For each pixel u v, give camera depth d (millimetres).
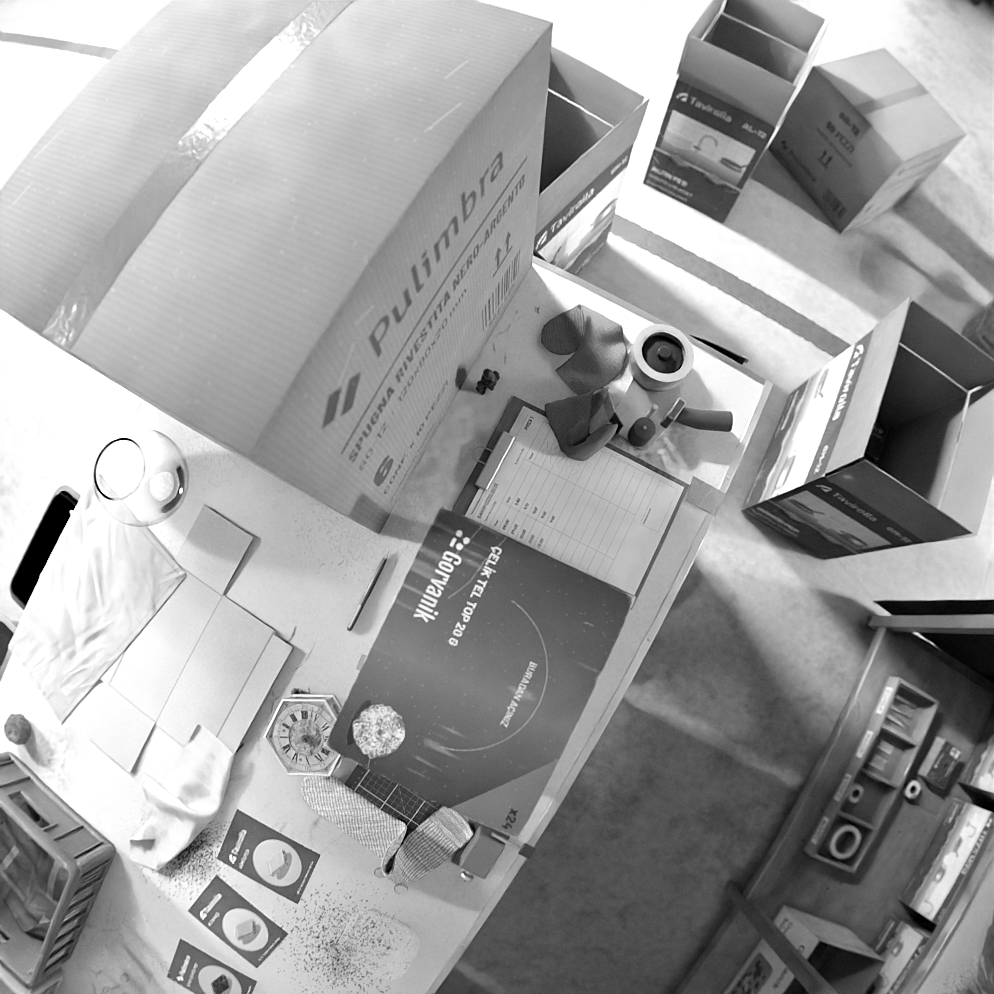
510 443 961
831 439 1411
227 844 851
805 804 1568
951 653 1731
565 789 869
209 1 549
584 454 938
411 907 833
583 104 1547
